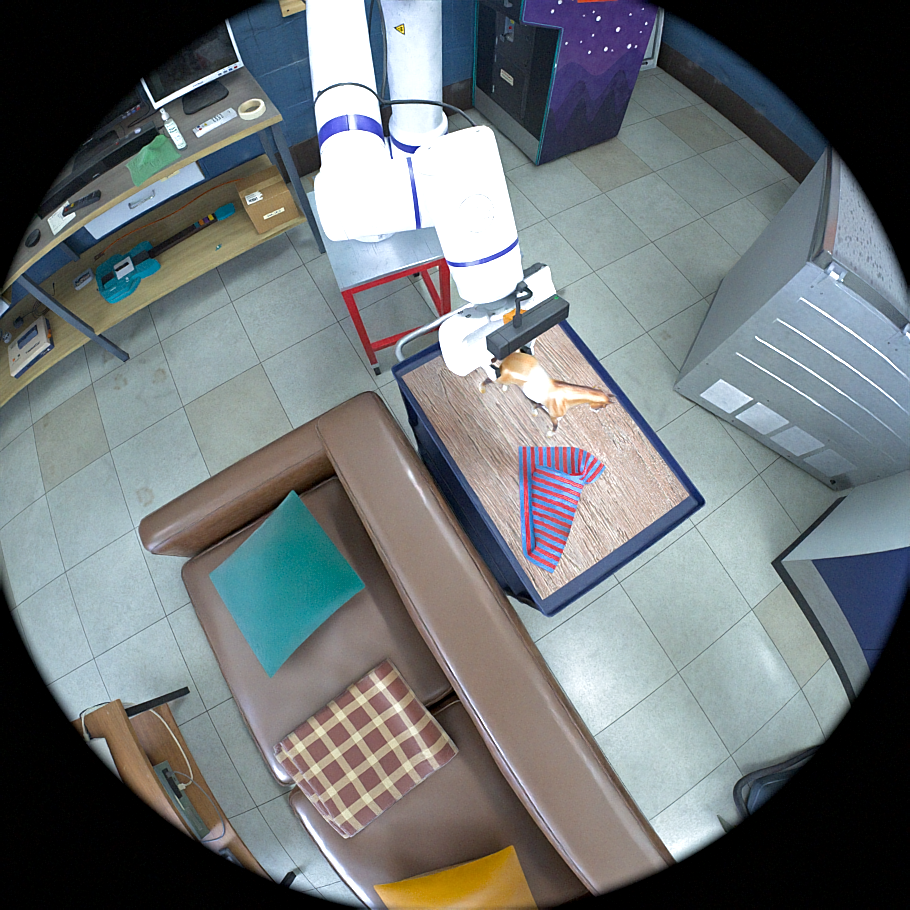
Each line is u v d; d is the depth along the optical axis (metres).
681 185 2.181
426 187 0.466
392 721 1.014
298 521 1.105
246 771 1.343
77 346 1.619
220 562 1.158
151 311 1.935
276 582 1.031
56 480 1.672
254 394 1.792
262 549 1.064
